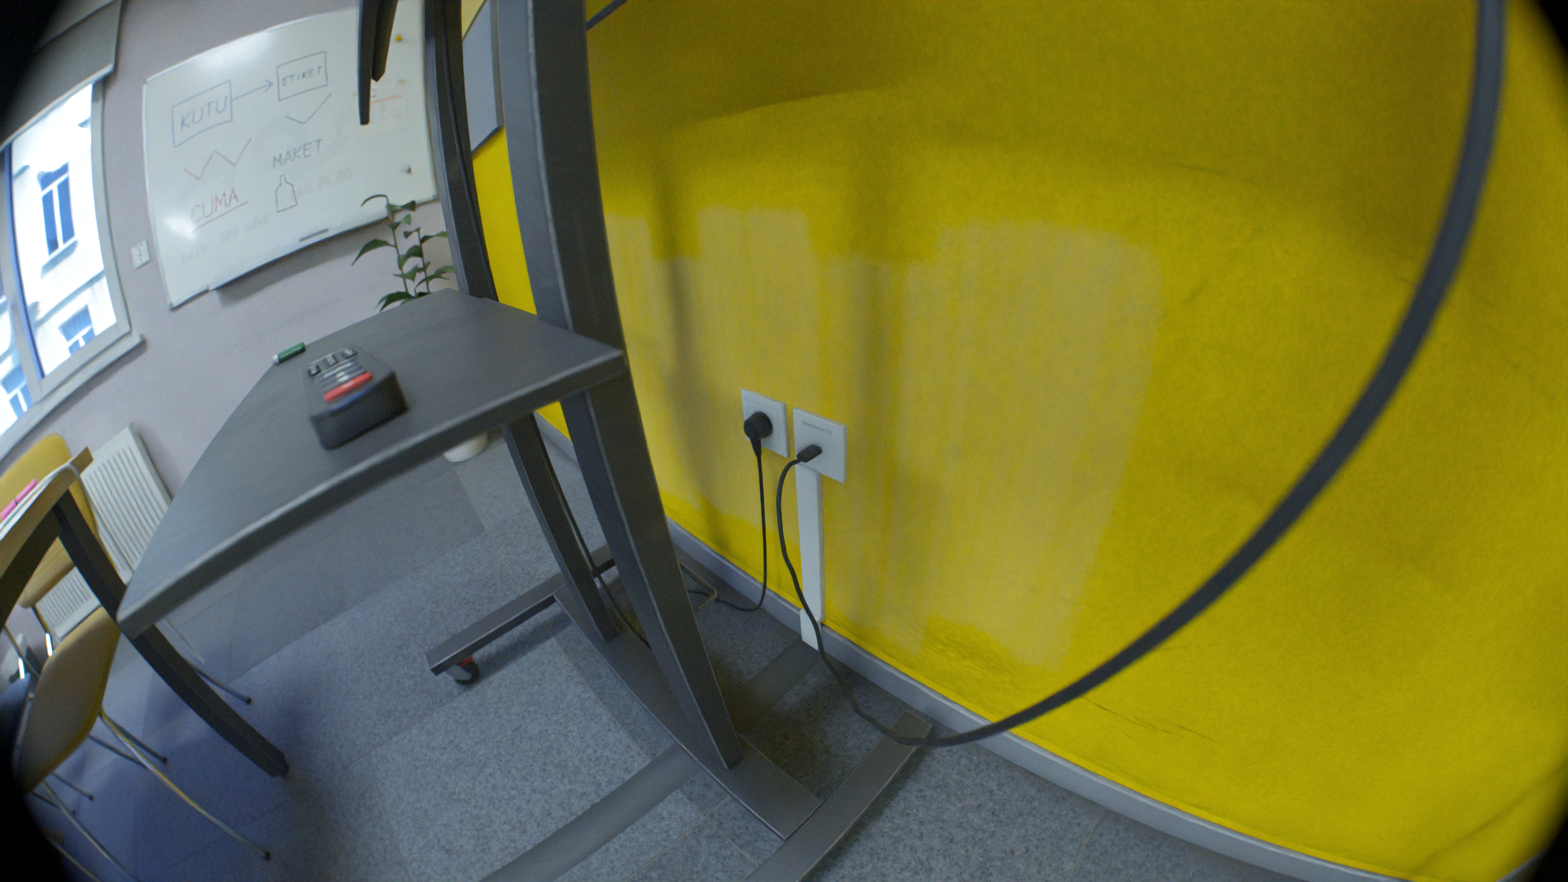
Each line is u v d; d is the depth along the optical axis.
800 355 0.580
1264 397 0.250
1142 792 0.449
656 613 0.360
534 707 0.710
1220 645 0.329
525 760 0.614
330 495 0.113
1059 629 0.471
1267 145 0.179
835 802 0.499
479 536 1.132
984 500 0.481
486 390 0.167
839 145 0.417
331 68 0.807
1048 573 0.456
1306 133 0.153
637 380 0.916
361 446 0.133
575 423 0.294
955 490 0.502
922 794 0.579
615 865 0.479
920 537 0.568
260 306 0.946
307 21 0.626
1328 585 0.233
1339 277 0.176
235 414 0.192
